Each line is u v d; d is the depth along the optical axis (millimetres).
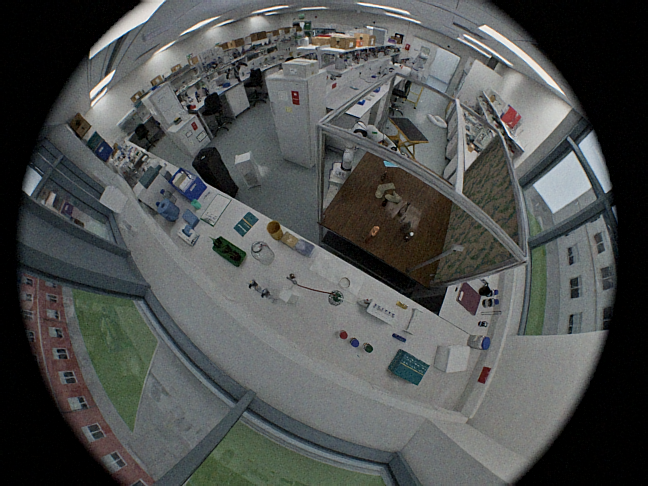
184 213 1442
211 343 902
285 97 1580
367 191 1749
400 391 1002
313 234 2371
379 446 661
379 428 716
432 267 1492
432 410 725
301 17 3278
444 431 509
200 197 1553
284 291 932
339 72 1538
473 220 1142
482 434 424
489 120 1569
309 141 2163
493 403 554
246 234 1408
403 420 721
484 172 1119
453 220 1544
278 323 1195
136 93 1912
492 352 859
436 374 1019
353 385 833
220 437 365
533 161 912
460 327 1126
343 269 1307
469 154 1799
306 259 1337
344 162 1741
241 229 1419
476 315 1144
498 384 630
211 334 920
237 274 1306
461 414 719
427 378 1017
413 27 2264
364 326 1179
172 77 2686
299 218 2448
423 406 773
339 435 713
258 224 1434
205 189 1577
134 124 2614
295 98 1548
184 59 2486
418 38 2597
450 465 271
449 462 293
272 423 716
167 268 1052
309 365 878
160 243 1118
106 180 1423
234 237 1402
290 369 866
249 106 3587
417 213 1670
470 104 2422
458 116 774
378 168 1854
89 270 443
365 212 1671
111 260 808
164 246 1114
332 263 1322
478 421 557
